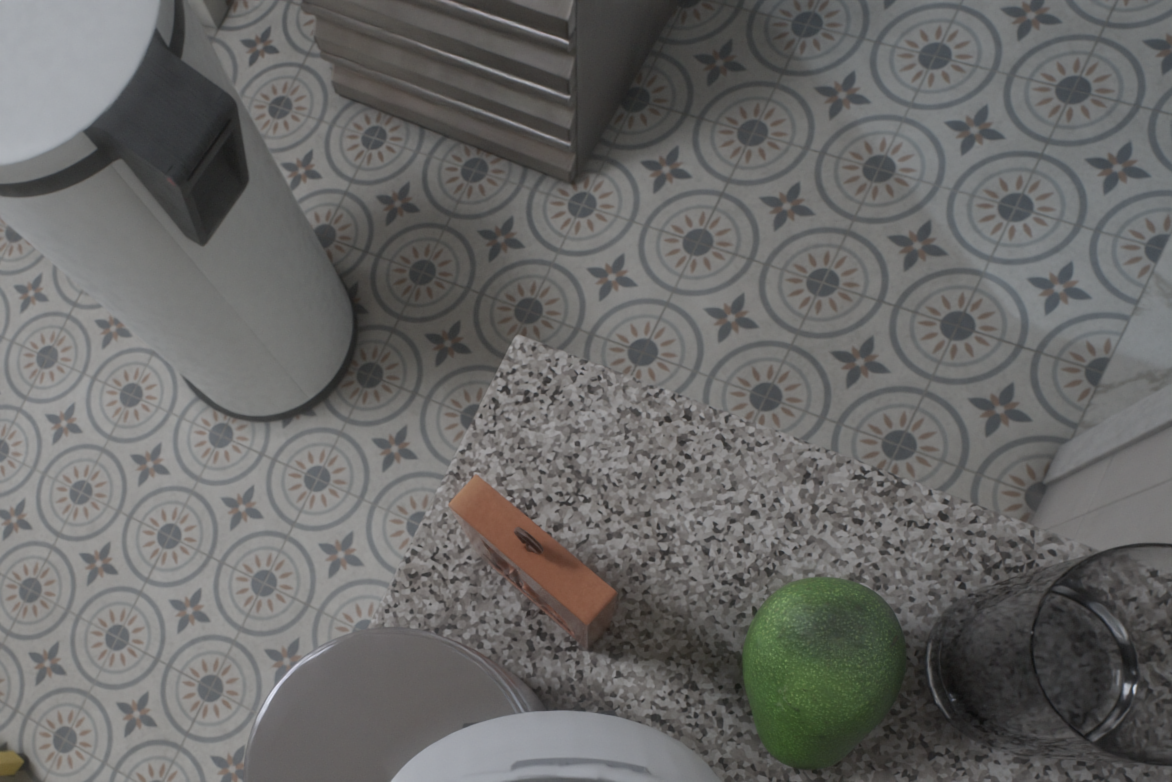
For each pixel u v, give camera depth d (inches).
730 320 51.26
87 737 56.55
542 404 16.33
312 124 59.39
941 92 50.47
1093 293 47.18
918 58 51.04
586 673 15.45
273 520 55.84
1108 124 48.23
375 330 56.17
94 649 57.35
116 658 56.90
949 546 14.46
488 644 15.91
